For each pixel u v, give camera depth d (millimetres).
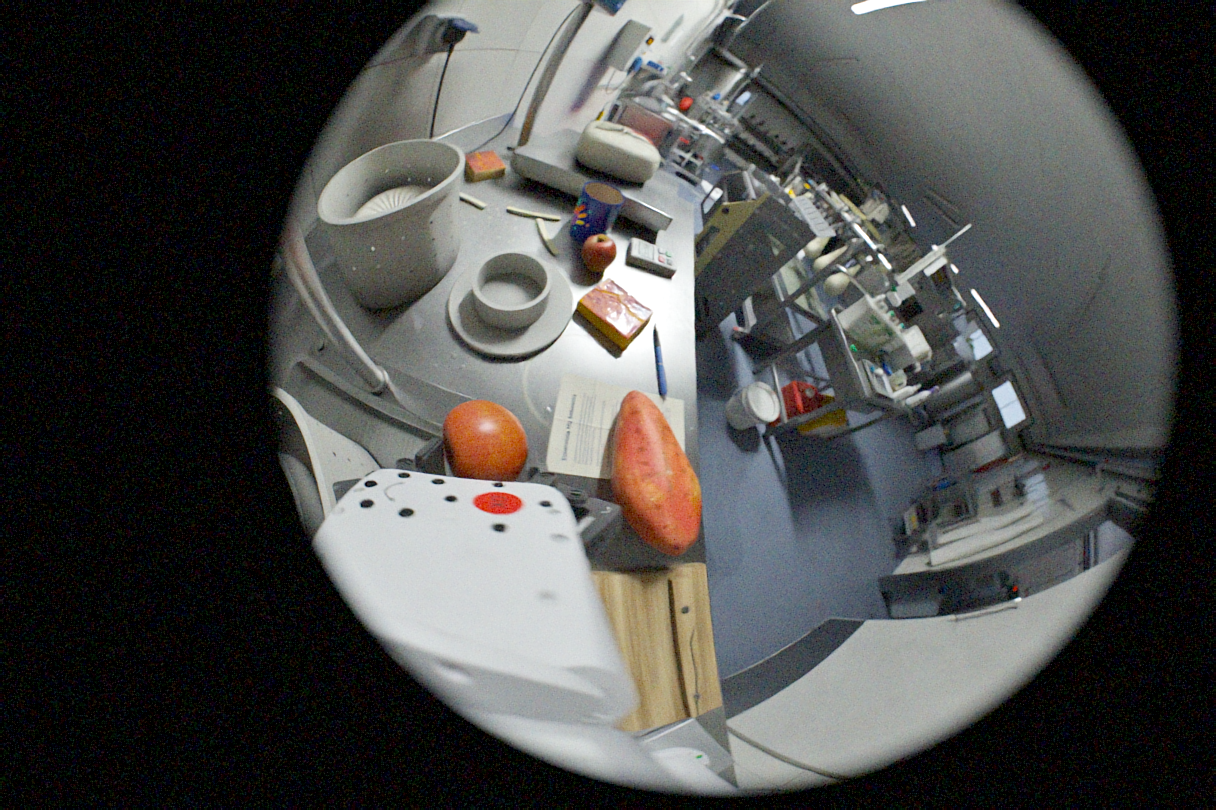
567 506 81
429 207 130
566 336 313
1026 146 779
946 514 2558
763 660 674
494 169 316
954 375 3720
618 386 327
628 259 460
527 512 62
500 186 337
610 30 449
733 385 1731
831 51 2088
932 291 2668
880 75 1889
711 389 1590
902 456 3152
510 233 318
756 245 1177
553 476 115
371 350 112
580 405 280
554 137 418
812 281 1531
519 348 251
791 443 1779
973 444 4543
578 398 283
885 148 4373
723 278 1339
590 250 355
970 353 5798
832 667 497
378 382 103
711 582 899
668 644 152
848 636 732
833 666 502
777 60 3786
